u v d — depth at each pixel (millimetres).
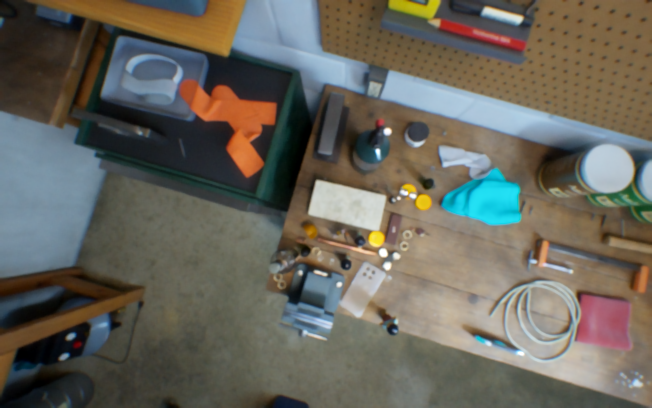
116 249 1707
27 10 798
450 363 1642
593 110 585
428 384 1637
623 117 579
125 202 1723
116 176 1734
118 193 1727
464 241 793
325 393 1641
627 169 639
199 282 1689
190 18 360
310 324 662
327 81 824
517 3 404
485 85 606
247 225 1706
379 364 1647
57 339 1330
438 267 790
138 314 1670
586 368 769
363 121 818
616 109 562
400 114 818
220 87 778
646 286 792
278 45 719
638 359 768
